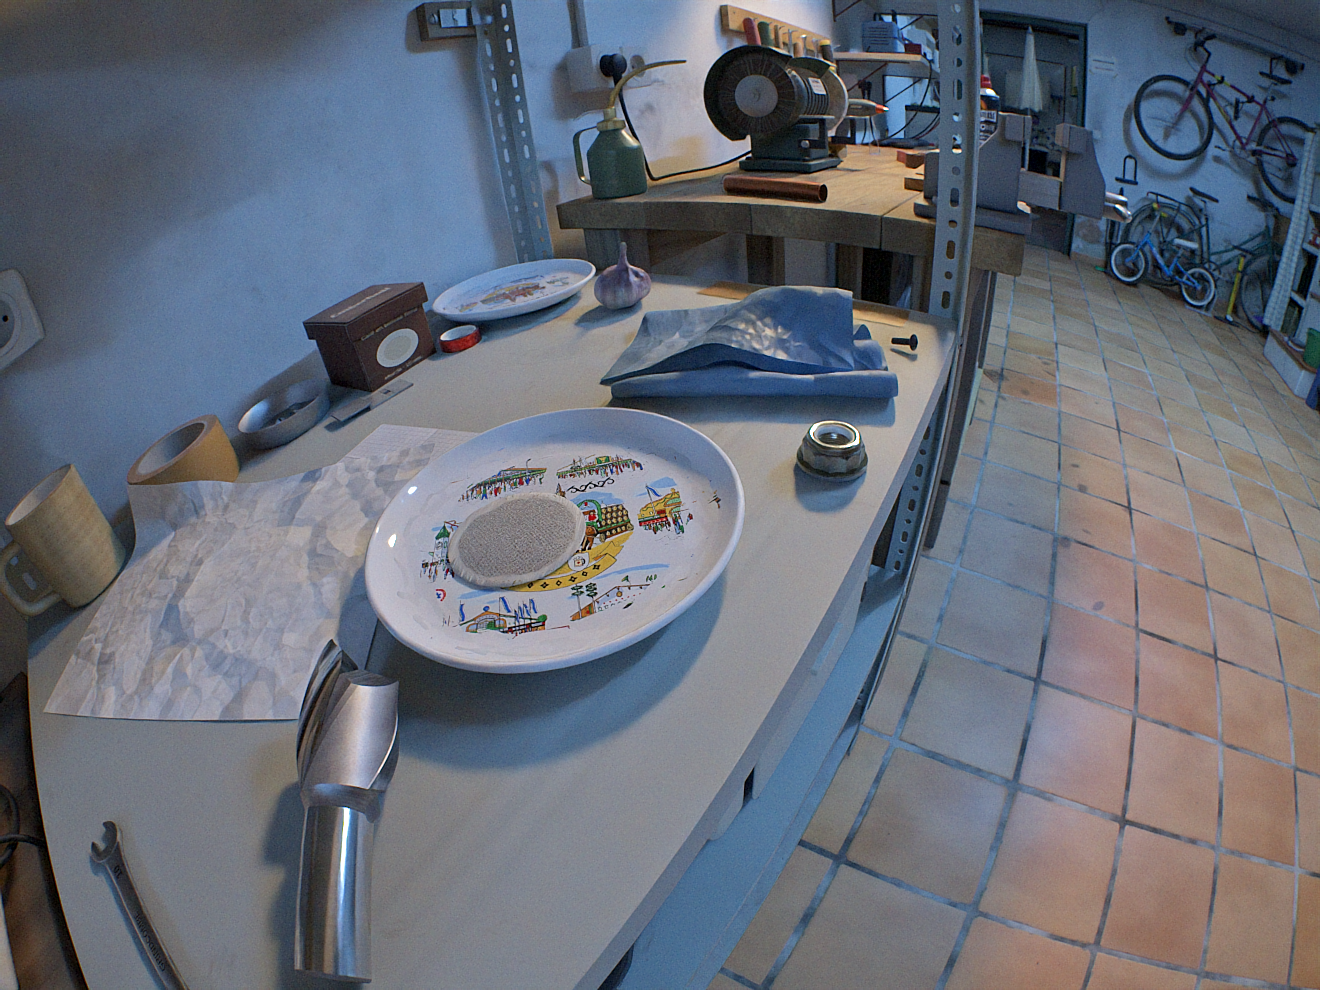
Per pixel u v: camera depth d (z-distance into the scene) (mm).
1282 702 743
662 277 615
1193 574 1102
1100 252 3365
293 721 205
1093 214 409
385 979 124
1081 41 2454
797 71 715
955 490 1492
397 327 466
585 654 199
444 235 605
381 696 185
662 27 751
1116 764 800
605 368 433
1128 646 996
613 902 147
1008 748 893
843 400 361
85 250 271
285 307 471
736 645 222
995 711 961
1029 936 612
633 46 665
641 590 240
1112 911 591
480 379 447
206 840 156
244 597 268
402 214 546
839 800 886
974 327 957
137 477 315
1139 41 2096
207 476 348
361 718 171
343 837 140
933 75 1545
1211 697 830
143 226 312
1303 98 1405
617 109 754
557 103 658
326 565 283
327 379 514
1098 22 2205
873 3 1423
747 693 204
